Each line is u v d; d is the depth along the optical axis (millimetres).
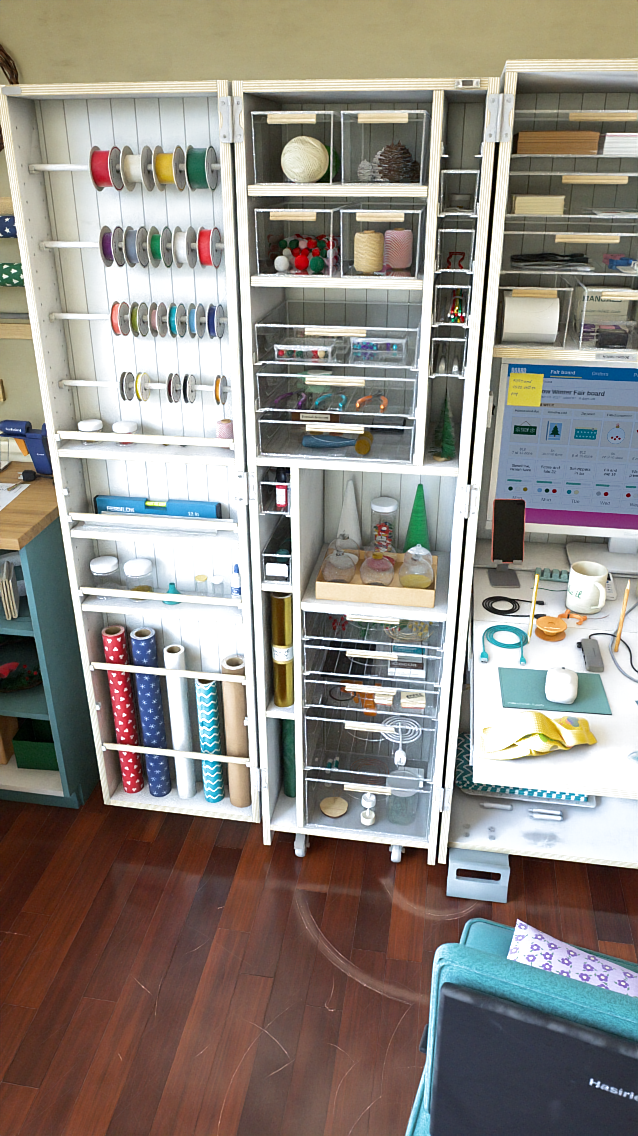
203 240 1559
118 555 1993
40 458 2240
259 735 2031
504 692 1577
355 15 1781
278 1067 1684
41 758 2332
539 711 1527
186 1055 1707
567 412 1901
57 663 2143
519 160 1800
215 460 1726
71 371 1803
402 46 1792
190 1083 1654
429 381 1691
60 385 1756
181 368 1760
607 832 2138
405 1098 1628
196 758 2100
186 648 2083
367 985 1855
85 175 1616
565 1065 823
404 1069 1681
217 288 1673
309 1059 1700
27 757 2335
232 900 2070
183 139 1559
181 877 2136
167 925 2001
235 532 1791
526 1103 882
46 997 1825
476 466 1639
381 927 1997
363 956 1923
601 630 1790
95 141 1586
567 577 1987
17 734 2347
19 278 2068
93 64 1906
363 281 1521
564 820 2177
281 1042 1733
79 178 1621
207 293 1681
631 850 2081
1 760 2368
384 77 1824
